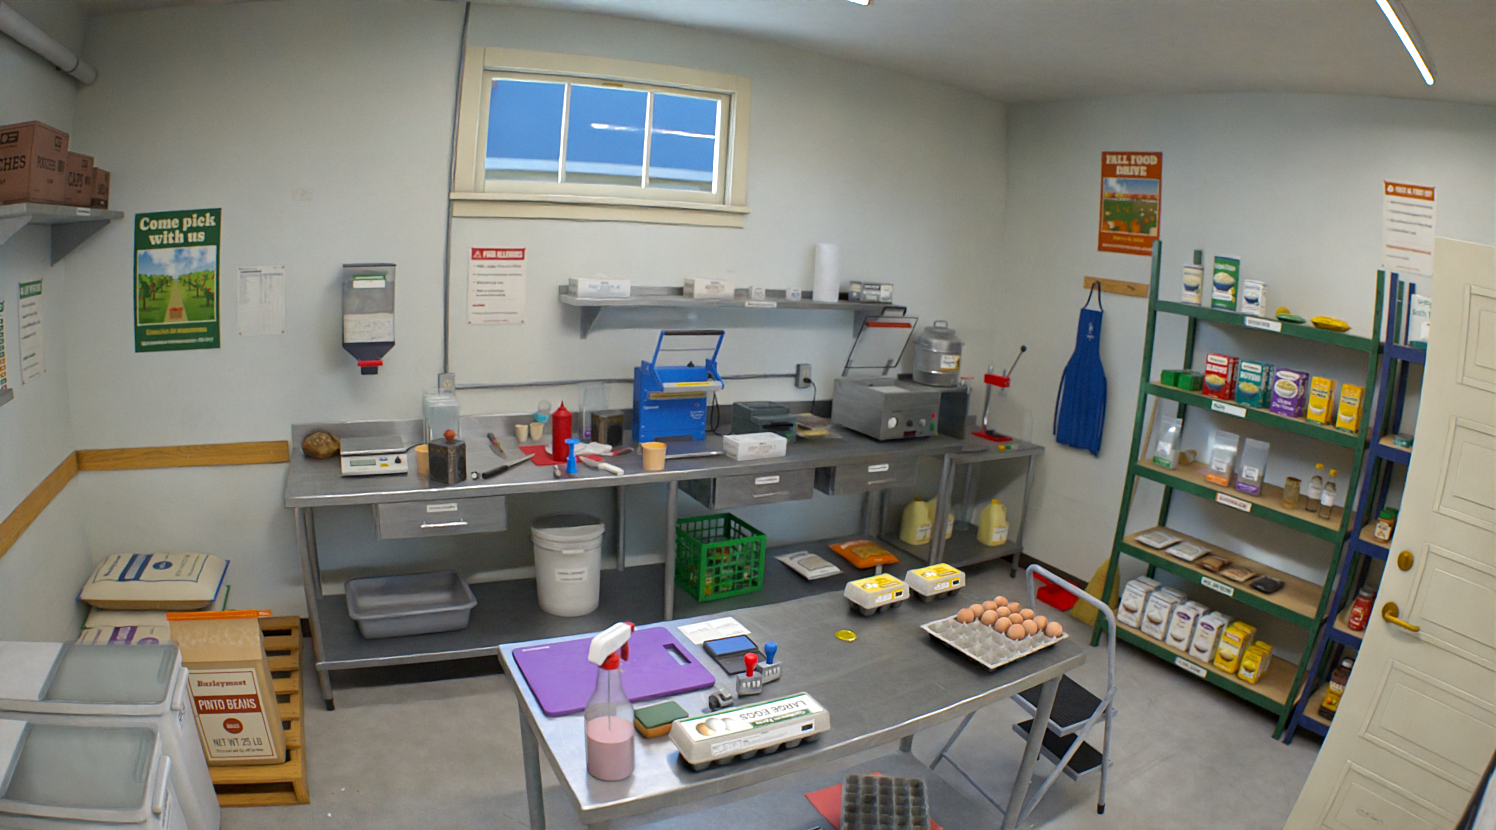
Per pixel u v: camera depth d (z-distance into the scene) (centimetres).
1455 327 138.3
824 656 177.9
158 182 249.2
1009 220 453.4
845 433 387.6
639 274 358.7
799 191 387.8
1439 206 211.2
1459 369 137.5
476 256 322.2
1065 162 409.0
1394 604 155.7
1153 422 363.6
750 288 364.8
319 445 285.7
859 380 399.9
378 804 216.9
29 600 181.9
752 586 365.4
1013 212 449.7
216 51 248.1
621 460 318.1
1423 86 194.0
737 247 378.6
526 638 300.4
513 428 343.4
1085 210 400.3
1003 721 291.7
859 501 445.3
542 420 342.5
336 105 279.9
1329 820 163.0
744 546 352.2
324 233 289.9
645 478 302.6
